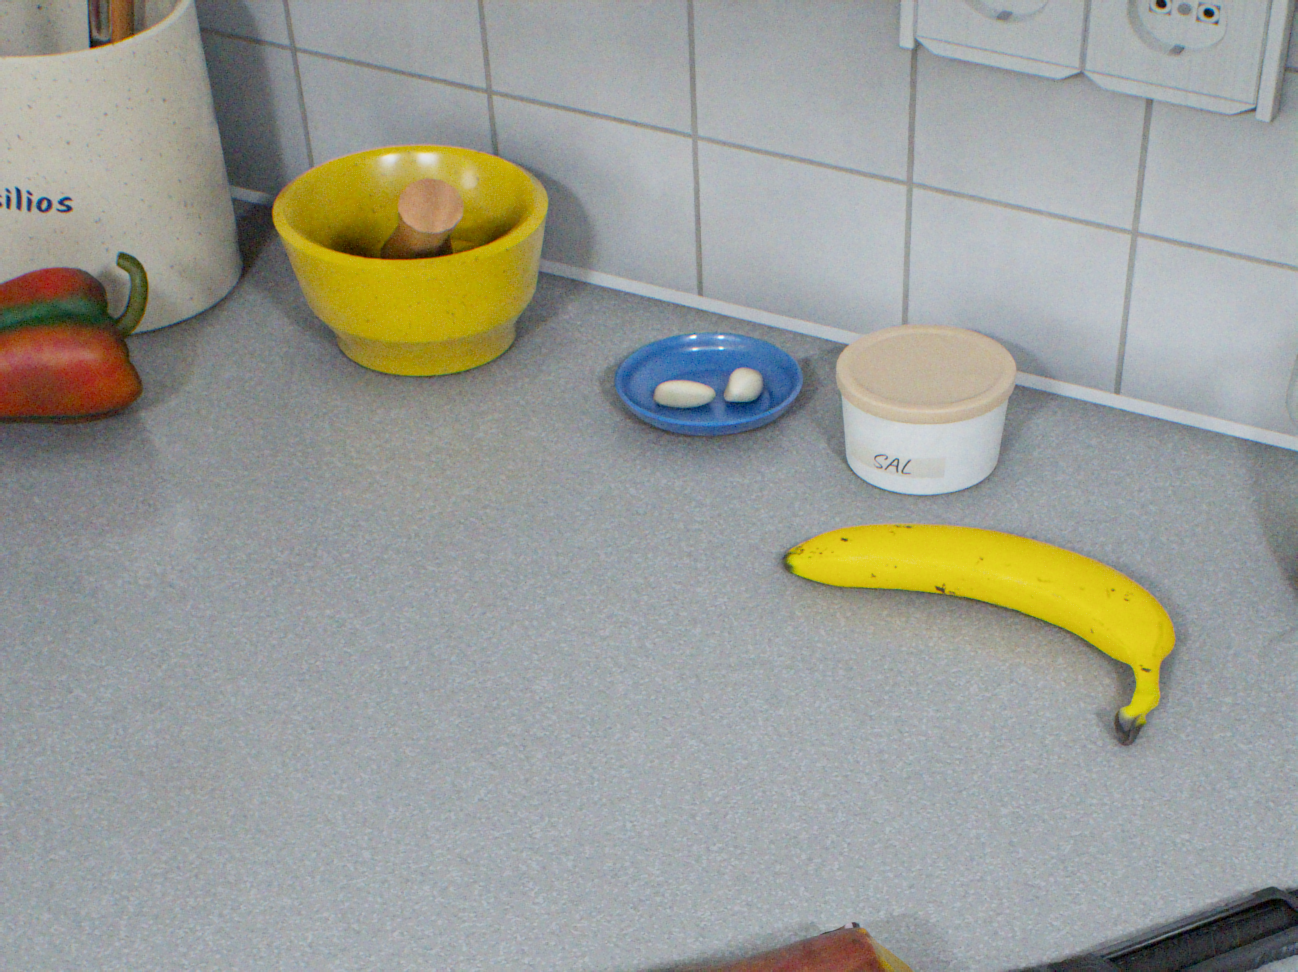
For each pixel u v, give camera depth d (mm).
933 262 1306
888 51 1230
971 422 1242
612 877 1102
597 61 1298
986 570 1196
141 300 1288
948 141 1252
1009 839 1116
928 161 1265
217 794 1136
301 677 1186
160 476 1286
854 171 1285
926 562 1202
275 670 1190
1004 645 1200
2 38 1349
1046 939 1077
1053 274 1283
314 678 1186
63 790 1138
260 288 1394
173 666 1192
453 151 1338
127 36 1330
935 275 1311
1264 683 1182
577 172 1352
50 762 1149
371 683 1184
